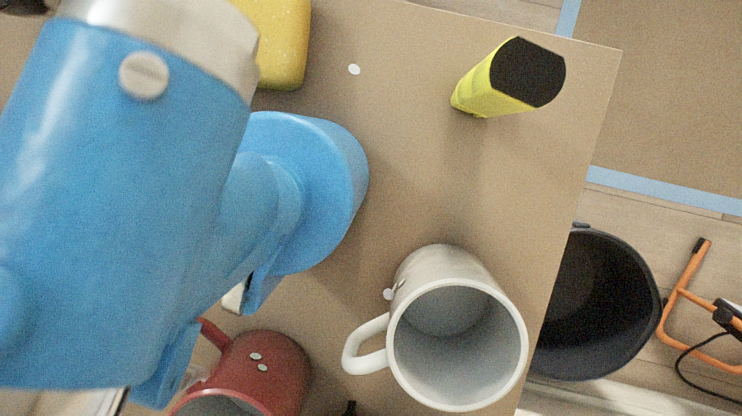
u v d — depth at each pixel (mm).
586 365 931
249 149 227
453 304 348
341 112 341
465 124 336
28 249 71
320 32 335
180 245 86
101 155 74
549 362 949
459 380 293
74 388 74
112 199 75
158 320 85
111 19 78
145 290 81
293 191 202
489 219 344
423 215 347
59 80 75
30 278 71
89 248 74
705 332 1105
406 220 348
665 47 1027
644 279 883
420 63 333
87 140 74
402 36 331
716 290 1090
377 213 349
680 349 1090
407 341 319
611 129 1058
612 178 1072
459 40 329
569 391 1035
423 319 352
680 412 1058
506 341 288
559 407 990
